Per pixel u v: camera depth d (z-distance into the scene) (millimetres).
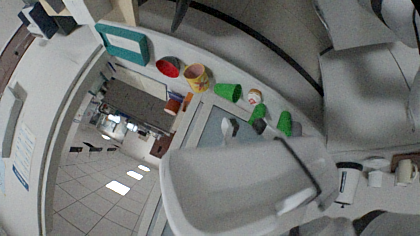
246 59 699
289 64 831
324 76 576
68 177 1708
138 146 7387
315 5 320
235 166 91
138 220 1964
